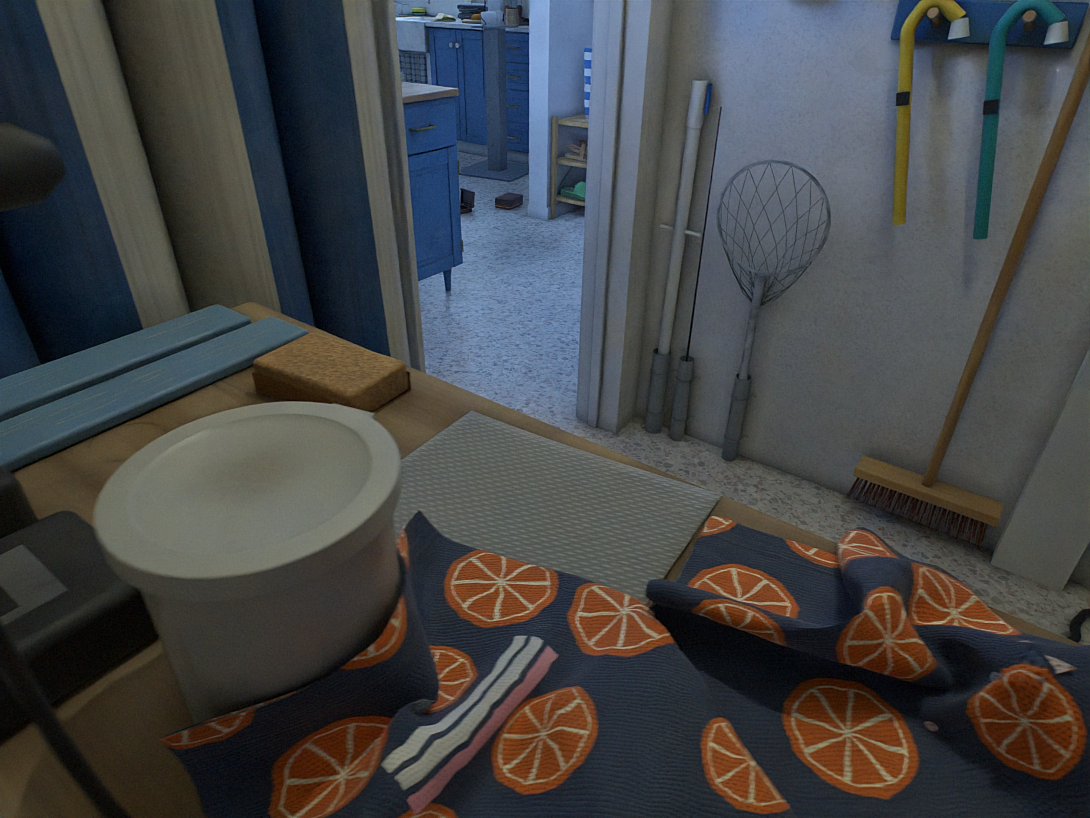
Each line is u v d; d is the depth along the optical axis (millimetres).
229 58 655
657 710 291
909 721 312
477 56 4884
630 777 268
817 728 309
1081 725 267
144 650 343
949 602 351
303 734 282
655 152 1724
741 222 1692
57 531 357
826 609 367
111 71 594
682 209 1727
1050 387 1443
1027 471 1537
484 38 4416
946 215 1427
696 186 1722
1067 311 1371
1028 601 1520
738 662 338
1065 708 270
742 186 1654
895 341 1591
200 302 746
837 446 1785
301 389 527
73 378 548
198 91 648
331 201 809
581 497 442
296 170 790
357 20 752
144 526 251
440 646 344
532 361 2445
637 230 1762
